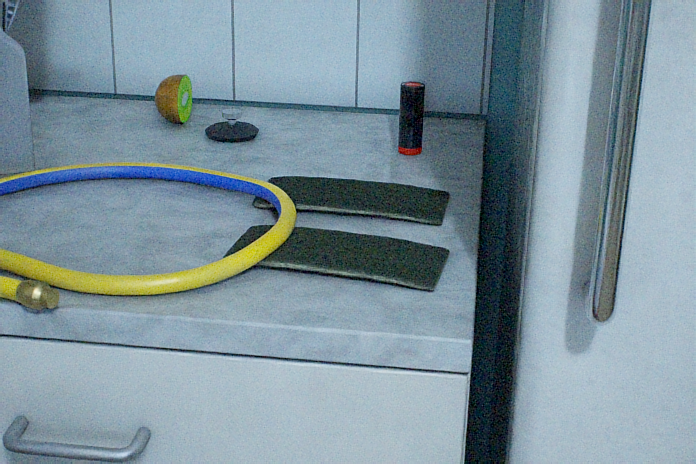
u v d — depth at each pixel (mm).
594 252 668
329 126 1287
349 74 1335
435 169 1155
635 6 604
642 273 715
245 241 951
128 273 898
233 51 1342
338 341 818
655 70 666
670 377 740
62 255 929
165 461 878
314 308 847
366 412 838
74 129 1255
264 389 842
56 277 859
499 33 1298
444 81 1323
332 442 852
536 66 796
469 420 1496
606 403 754
